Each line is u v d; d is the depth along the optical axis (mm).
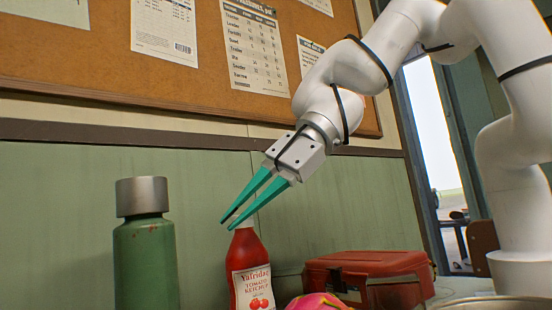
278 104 894
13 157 486
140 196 420
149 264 401
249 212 444
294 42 1013
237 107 791
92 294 511
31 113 515
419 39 560
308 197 902
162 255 413
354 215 1026
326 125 486
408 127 2805
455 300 375
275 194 459
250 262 553
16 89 496
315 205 914
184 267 620
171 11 727
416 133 2838
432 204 2708
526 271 436
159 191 437
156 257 407
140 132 621
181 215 641
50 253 488
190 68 726
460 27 468
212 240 673
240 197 468
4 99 496
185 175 668
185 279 616
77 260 509
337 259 679
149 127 641
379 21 541
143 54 657
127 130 605
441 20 506
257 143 816
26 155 497
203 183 692
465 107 2003
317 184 941
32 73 519
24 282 461
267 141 841
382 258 622
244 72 835
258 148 814
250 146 798
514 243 466
